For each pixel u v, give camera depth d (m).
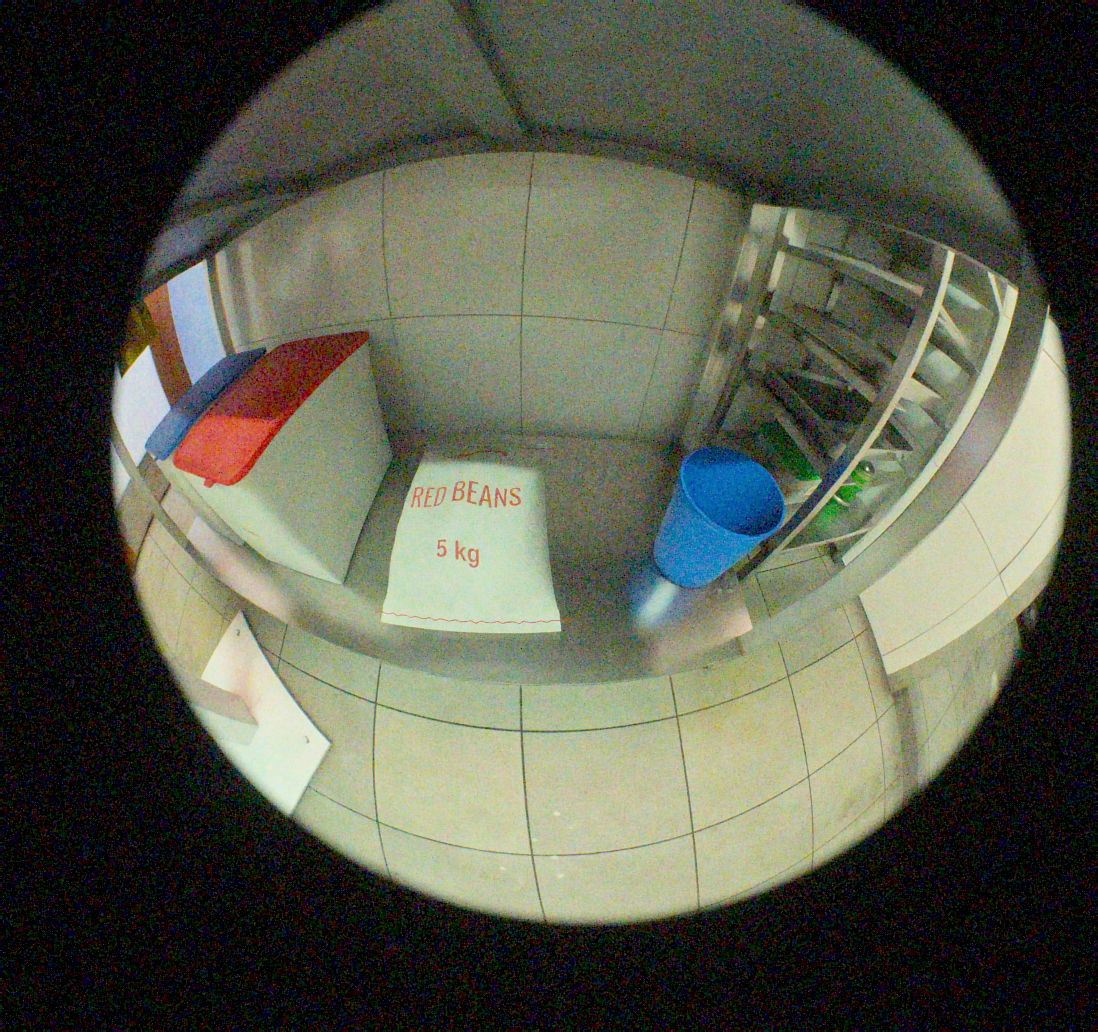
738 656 0.361
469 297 0.517
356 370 0.394
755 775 0.255
